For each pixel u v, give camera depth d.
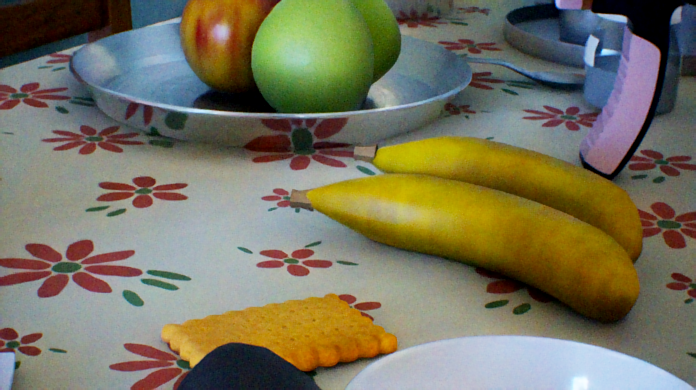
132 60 0.888
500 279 0.575
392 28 0.827
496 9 1.137
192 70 0.836
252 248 0.598
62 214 0.629
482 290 0.563
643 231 0.637
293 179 0.690
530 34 0.972
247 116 0.715
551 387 0.362
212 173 0.694
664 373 0.346
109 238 0.602
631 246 0.565
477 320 0.534
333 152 0.736
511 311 0.543
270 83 0.755
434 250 0.588
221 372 0.094
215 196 0.661
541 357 0.363
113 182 0.675
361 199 0.594
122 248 0.591
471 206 0.573
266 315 0.514
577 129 0.799
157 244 0.598
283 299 0.546
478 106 0.838
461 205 0.575
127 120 0.763
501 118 0.814
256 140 0.733
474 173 0.644
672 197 0.687
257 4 0.805
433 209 0.580
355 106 0.762
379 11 0.823
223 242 0.603
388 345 0.500
